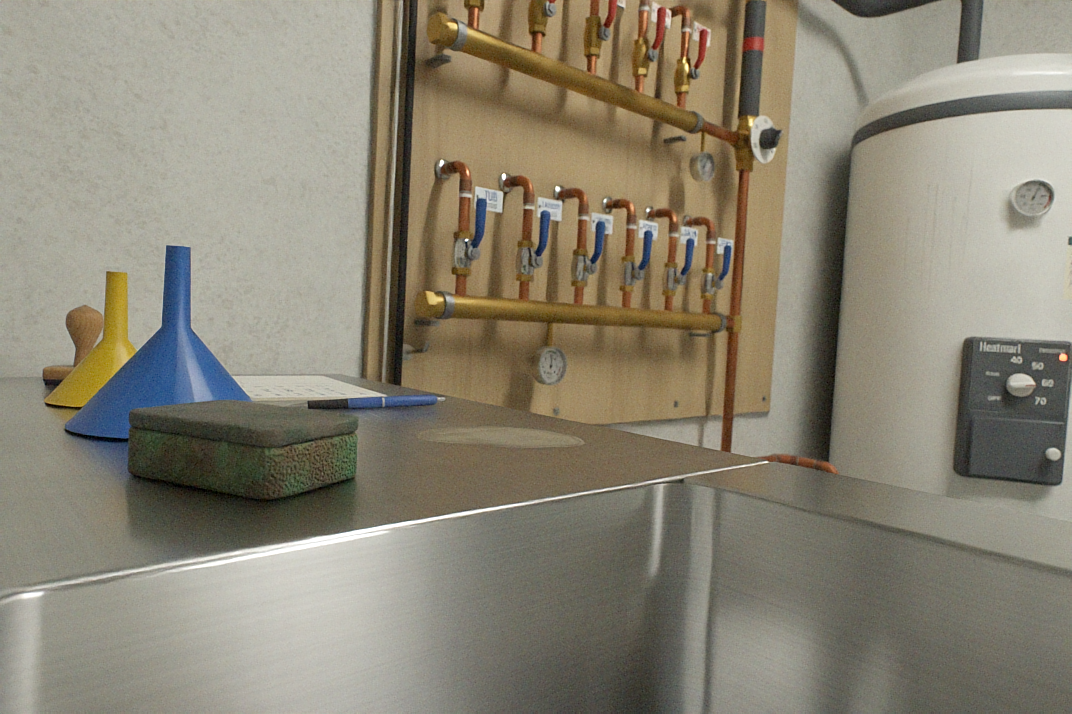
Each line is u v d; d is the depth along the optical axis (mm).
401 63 988
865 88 1924
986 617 291
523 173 1145
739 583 377
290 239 919
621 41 1271
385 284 996
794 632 353
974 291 1415
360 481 356
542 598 340
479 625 315
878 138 1583
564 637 352
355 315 987
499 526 319
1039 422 1349
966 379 1399
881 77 1981
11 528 258
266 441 309
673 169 1392
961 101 1424
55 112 747
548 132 1174
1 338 730
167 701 232
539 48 1062
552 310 1105
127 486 324
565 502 345
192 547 248
